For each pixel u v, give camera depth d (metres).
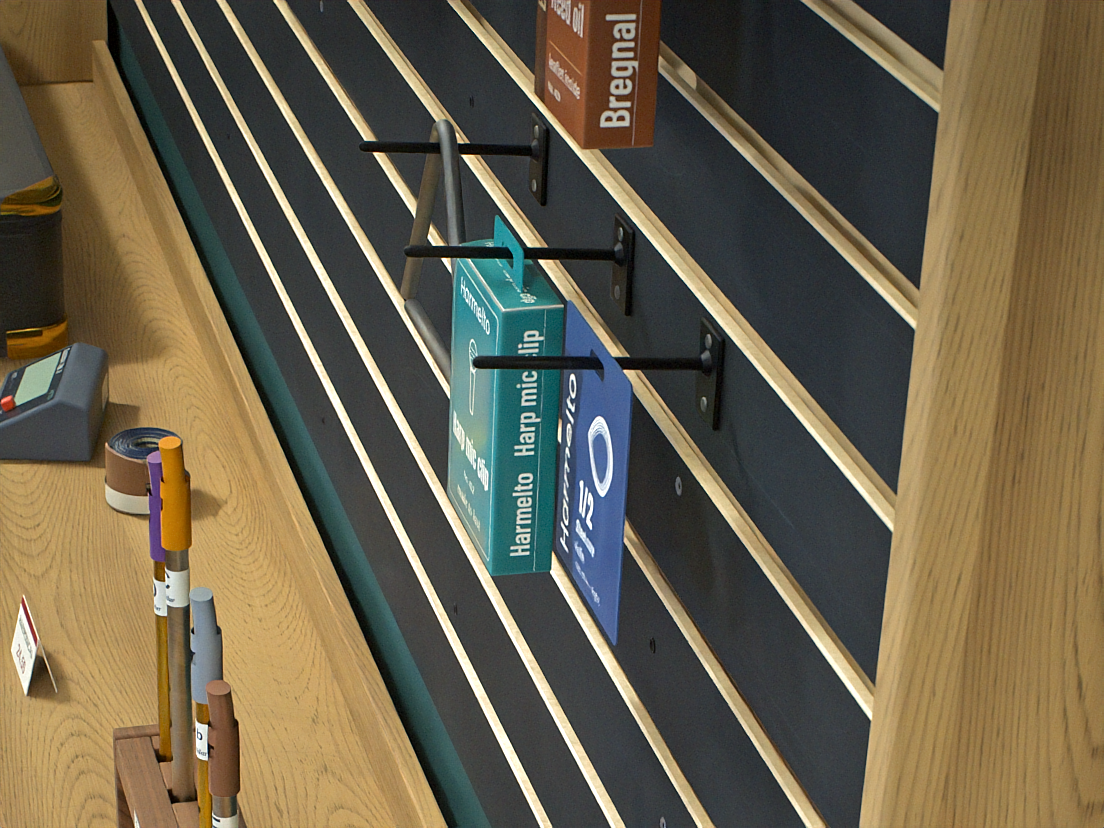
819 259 1.026
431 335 1.434
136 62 3.084
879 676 0.998
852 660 1.077
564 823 1.479
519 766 1.582
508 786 1.595
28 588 2.118
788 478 1.084
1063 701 1.004
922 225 0.929
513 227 1.456
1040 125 0.882
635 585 1.304
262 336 2.406
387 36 1.774
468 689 1.670
